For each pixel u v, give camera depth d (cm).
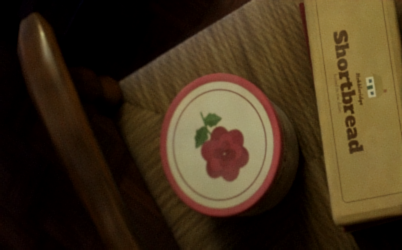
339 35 92.5
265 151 95.3
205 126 96.0
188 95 96.7
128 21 162.6
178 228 111.1
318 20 92.8
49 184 158.0
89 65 161.5
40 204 157.5
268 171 95.0
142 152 112.7
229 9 162.0
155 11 162.6
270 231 110.7
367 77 91.6
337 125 90.9
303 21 102.9
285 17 114.5
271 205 106.3
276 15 114.5
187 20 162.0
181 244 111.2
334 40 92.4
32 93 91.1
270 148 95.3
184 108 96.5
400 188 89.6
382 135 90.5
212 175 95.1
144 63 161.1
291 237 113.7
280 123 97.3
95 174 88.8
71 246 155.9
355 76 91.7
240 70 113.6
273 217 111.1
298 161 110.5
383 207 89.3
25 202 157.6
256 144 95.5
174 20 162.2
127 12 162.9
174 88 114.0
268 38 114.0
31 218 157.1
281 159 96.4
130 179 157.6
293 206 111.7
